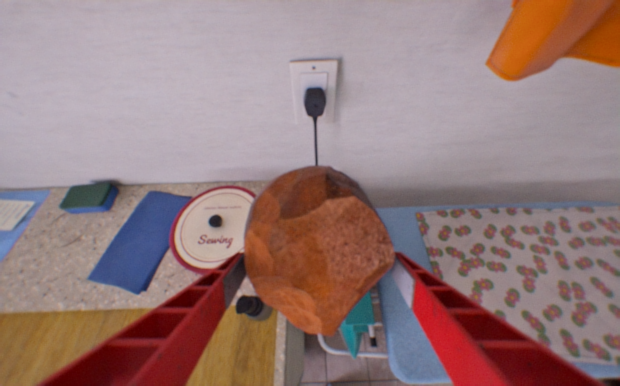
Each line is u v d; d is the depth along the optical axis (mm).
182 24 280
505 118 424
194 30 286
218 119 407
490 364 54
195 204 456
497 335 69
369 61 325
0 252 481
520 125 440
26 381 364
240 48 305
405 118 417
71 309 420
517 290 440
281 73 337
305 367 1061
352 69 335
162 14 270
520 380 61
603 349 388
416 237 504
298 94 359
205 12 270
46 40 290
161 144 456
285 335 392
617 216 519
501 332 68
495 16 282
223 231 424
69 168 513
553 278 451
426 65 333
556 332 402
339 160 517
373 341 1087
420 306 89
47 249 484
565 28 189
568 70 346
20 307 424
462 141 474
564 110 412
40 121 399
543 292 438
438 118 419
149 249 477
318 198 97
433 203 714
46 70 323
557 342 394
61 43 294
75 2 258
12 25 275
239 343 386
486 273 459
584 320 412
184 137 442
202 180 569
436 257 477
